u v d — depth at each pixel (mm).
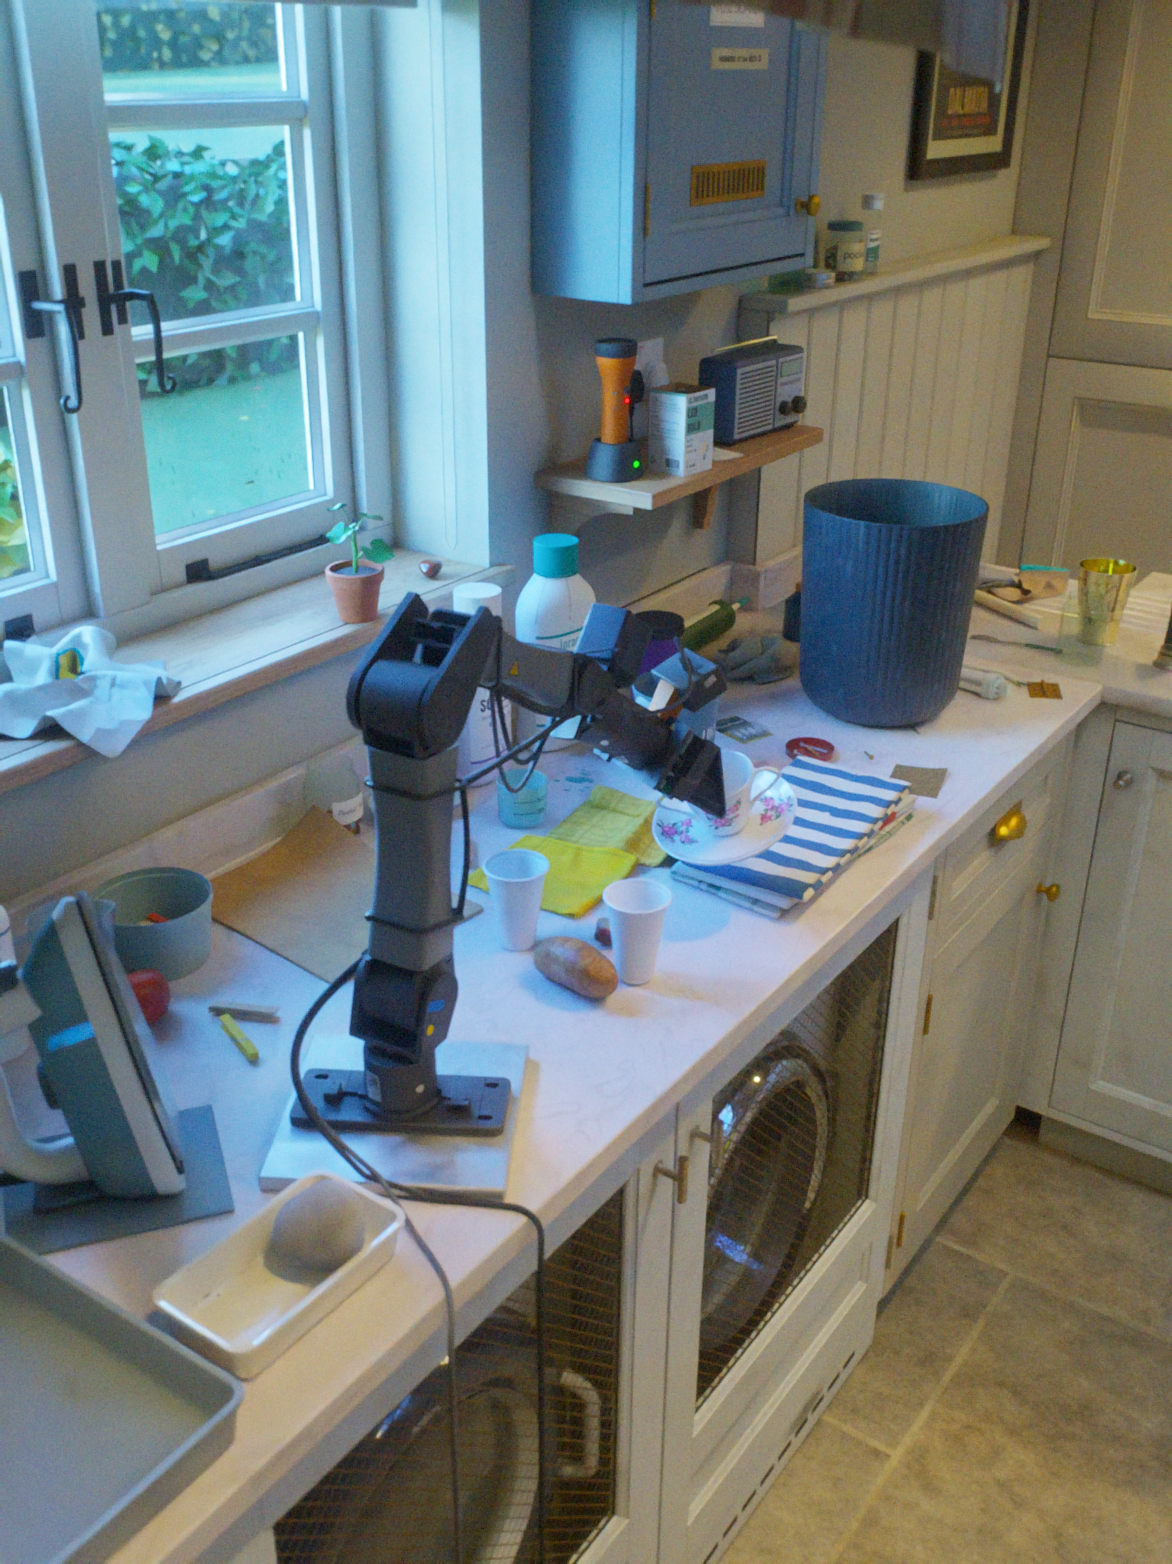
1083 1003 2575
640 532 2411
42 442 1702
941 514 2216
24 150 1594
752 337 2485
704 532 2578
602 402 2069
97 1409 1076
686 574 2565
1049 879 2475
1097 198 3230
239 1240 1187
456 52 1853
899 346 2886
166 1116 1223
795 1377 2051
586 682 1431
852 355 2732
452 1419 1192
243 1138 1350
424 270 1996
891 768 2062
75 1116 1217
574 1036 1494
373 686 1215
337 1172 1288
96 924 1180
